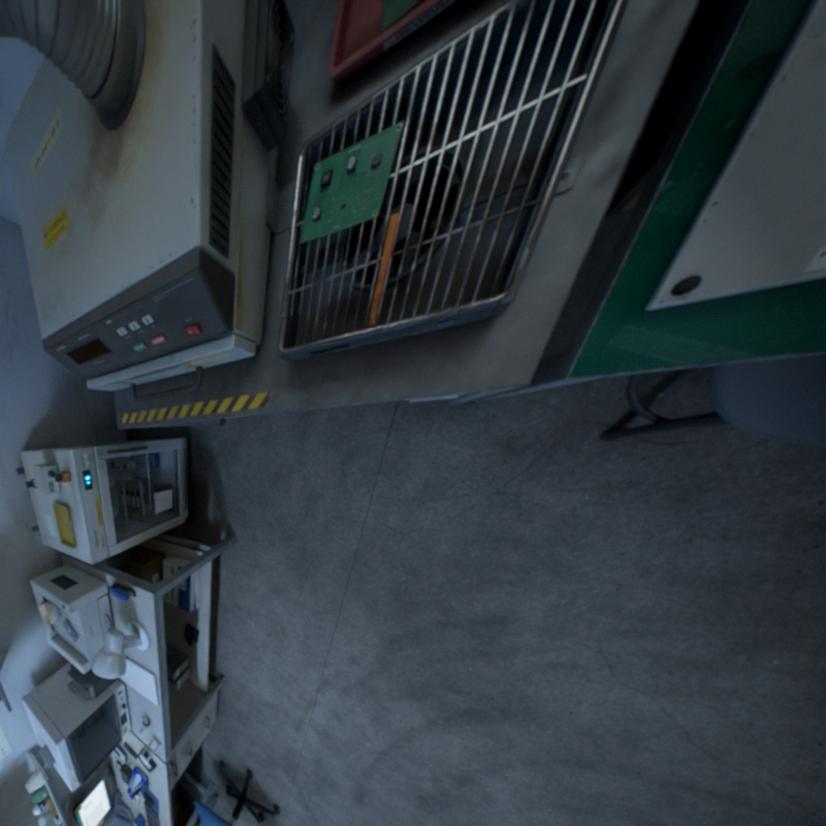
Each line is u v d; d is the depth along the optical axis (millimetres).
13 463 1271
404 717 1297
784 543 618
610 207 613
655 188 274
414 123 360
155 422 826
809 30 212
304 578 1389
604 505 753
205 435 1485
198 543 1555
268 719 1908
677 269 270
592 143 299
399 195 370
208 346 510
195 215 354
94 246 470
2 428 1204
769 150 232
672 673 772
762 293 256
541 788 1050
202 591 1632
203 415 714
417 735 1285
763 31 226
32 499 1347
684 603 723
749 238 247
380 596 1190
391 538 1094
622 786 909
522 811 1115
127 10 314
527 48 295
